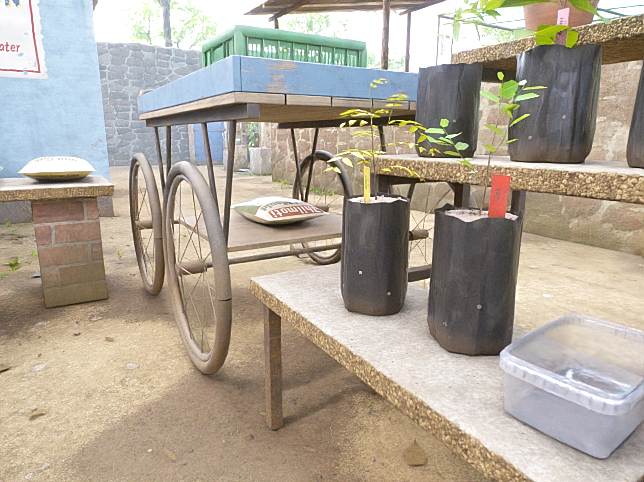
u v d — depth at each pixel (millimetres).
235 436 1005
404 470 903
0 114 3239
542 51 726
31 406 1121
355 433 1015
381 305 753
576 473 408
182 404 1126
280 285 921
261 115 1548
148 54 9811
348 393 1175
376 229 724
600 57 721
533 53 739
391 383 570
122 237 2992
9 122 3275
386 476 888
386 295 750
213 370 1142
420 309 795
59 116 3427
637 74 2416
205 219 1019
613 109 2539
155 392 1180
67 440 995
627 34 804
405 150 4071
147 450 960
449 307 620
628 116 2482
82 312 1709
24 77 3269
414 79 1208
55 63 3350
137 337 1499
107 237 2987
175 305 1451
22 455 947
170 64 10088
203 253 2580
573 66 712
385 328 716
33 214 1654
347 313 776
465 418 487
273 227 1659
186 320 1414
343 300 838
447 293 621
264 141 8165
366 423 1051
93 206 1752
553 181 654
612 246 2630
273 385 997
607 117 2573
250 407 1112
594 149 2652
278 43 1128
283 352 1399
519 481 416
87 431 1024
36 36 3259
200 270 1250
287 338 1494
